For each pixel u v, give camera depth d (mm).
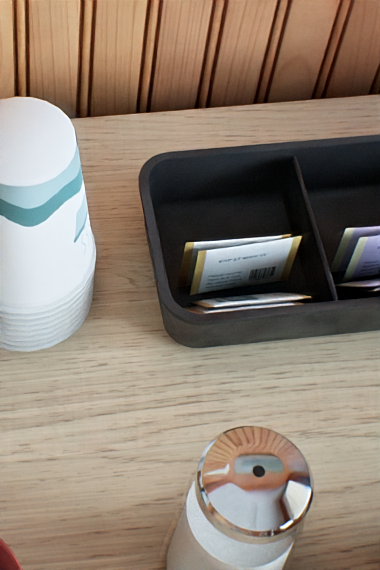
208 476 522
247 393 691
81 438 671
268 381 696
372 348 711
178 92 835
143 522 643
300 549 637
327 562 633
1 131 603
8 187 589
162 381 694
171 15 769
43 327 682
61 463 661
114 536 638
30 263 634
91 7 755
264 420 681
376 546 639
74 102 830
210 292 726
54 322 683
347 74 844
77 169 611
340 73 842
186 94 838
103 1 751
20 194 592
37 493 651
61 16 757
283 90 849
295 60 823
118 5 755
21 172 588
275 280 730
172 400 687
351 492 657
